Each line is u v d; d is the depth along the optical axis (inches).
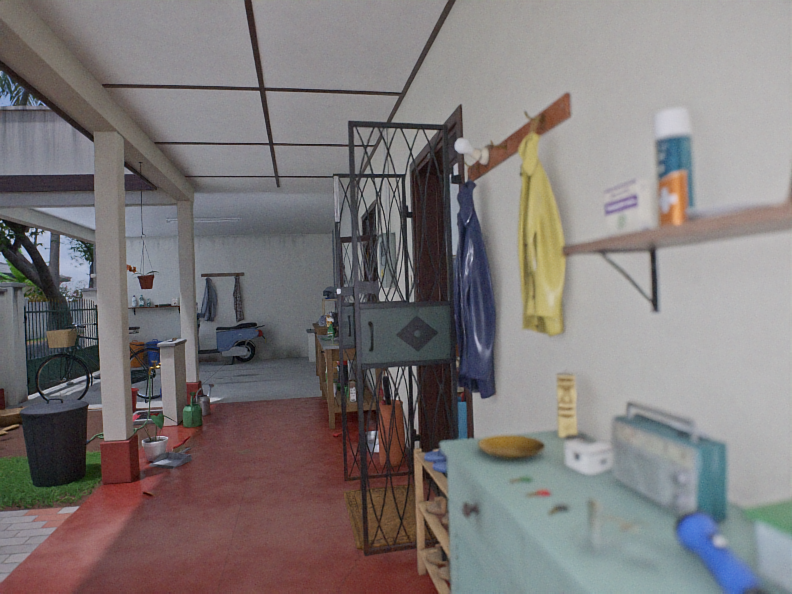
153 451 151.78
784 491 31.63
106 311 133.33
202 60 112.76
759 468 33.56
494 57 76.45
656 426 37.19
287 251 423.17
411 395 131.02
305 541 98.81
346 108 146.62
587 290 54.33
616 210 43.55
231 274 413.49
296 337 424.33
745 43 33.25
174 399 196.70
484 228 83.66
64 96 109.58
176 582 84.36
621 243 37.38
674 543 30.02
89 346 340.27
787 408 31.42
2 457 154.35
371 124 90.46
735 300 35.33
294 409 221.14
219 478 136.11
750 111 33.28
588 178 53.25
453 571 52.71
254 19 97.00
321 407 223.57
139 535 102.30
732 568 24.06
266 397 250.68
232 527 105.74
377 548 90.69
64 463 130.35
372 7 94.72
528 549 34.51
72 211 282.29
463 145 77.92
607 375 51.19
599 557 29.00
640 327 45.87
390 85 131.48
